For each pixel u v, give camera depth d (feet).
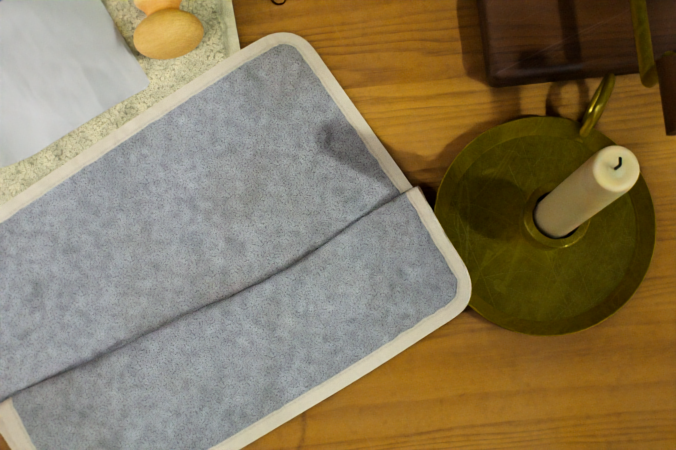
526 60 2.041
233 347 2.015
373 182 2.084
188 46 2.036
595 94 2.074
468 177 2.079
